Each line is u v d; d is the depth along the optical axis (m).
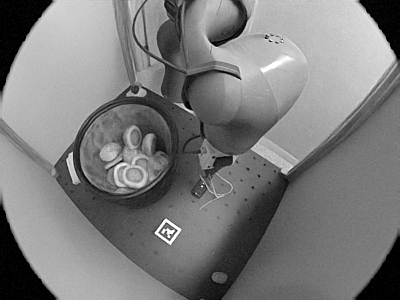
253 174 0.703
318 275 0.207
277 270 0.342
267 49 0.194
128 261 0.490
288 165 1.616
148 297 0.323
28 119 0.415
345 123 0.370
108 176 0.541
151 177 0.527
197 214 0.619
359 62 0.649
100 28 0.499
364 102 0.298
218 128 0.281
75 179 0.603
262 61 0.191
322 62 0.816
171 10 0.479
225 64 0.186
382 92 0.244
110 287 0.254
